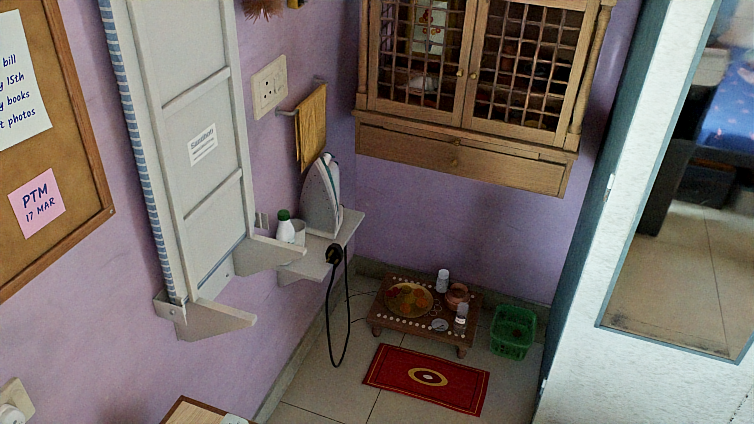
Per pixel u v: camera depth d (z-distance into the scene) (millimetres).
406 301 2181
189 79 1007
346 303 2339
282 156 1556
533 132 1503
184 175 1060
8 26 700
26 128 754
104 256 980
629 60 1511
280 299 1778
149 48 876
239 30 1213
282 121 1507
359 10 1839
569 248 2008
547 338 2002
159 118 937
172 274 1097
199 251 1170
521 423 1912
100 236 959
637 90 1208
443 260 2288
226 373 1536
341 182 2068
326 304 1741
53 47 771
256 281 1583
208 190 1149
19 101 740
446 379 2044
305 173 1735
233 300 1478
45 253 838
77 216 885
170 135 993
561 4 1308
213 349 1435
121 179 976
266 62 1354
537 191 1594
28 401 877
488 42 1740
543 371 1834
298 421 1890
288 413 1913
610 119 1649
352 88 1950
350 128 2025
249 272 1420
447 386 2019
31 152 777
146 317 1136
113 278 1015
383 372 2058
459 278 2311
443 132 1580
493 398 1990
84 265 939
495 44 1736
